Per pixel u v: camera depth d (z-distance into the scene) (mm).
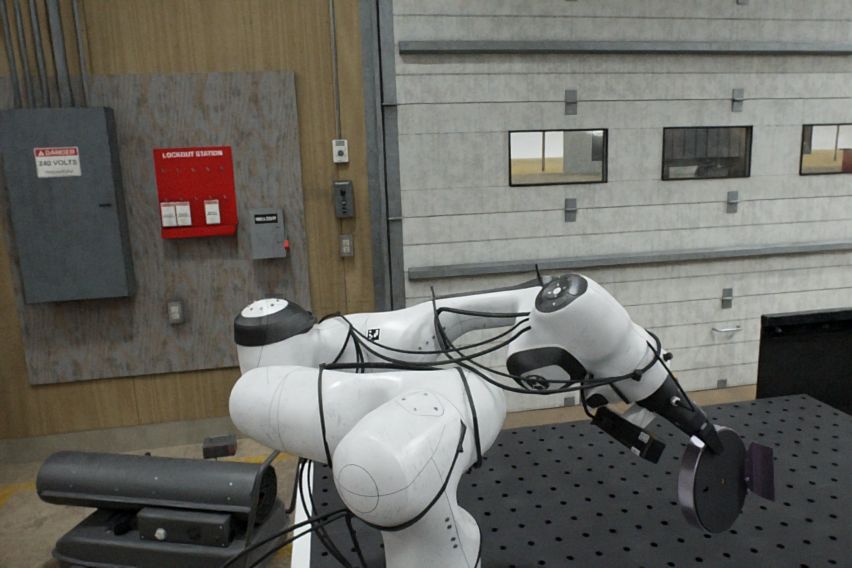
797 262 3917
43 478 2253
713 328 3876
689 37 3499
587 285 728
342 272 3430
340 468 573
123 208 3094
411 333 868
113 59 3011
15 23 2901
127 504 2191
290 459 3234
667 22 3457
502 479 1232
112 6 2966
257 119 3177
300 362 861
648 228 3673
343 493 574
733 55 3570
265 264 3324
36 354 3182
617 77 3462
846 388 1934
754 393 3886
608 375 755
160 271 3225
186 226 3201
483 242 3493
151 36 3024
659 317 3799
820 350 1888
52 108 2869
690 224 3721
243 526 2174
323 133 3271
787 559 959
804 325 1854
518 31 3309
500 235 3505
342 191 3268
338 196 3290
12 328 3153
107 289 3068
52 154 2905
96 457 2284
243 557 1997
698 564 955
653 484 1191
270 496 2226
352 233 3400
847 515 1068
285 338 841
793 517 1068
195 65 3088
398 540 624
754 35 3572
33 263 2979
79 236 2996
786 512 1083
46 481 2248
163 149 3109
